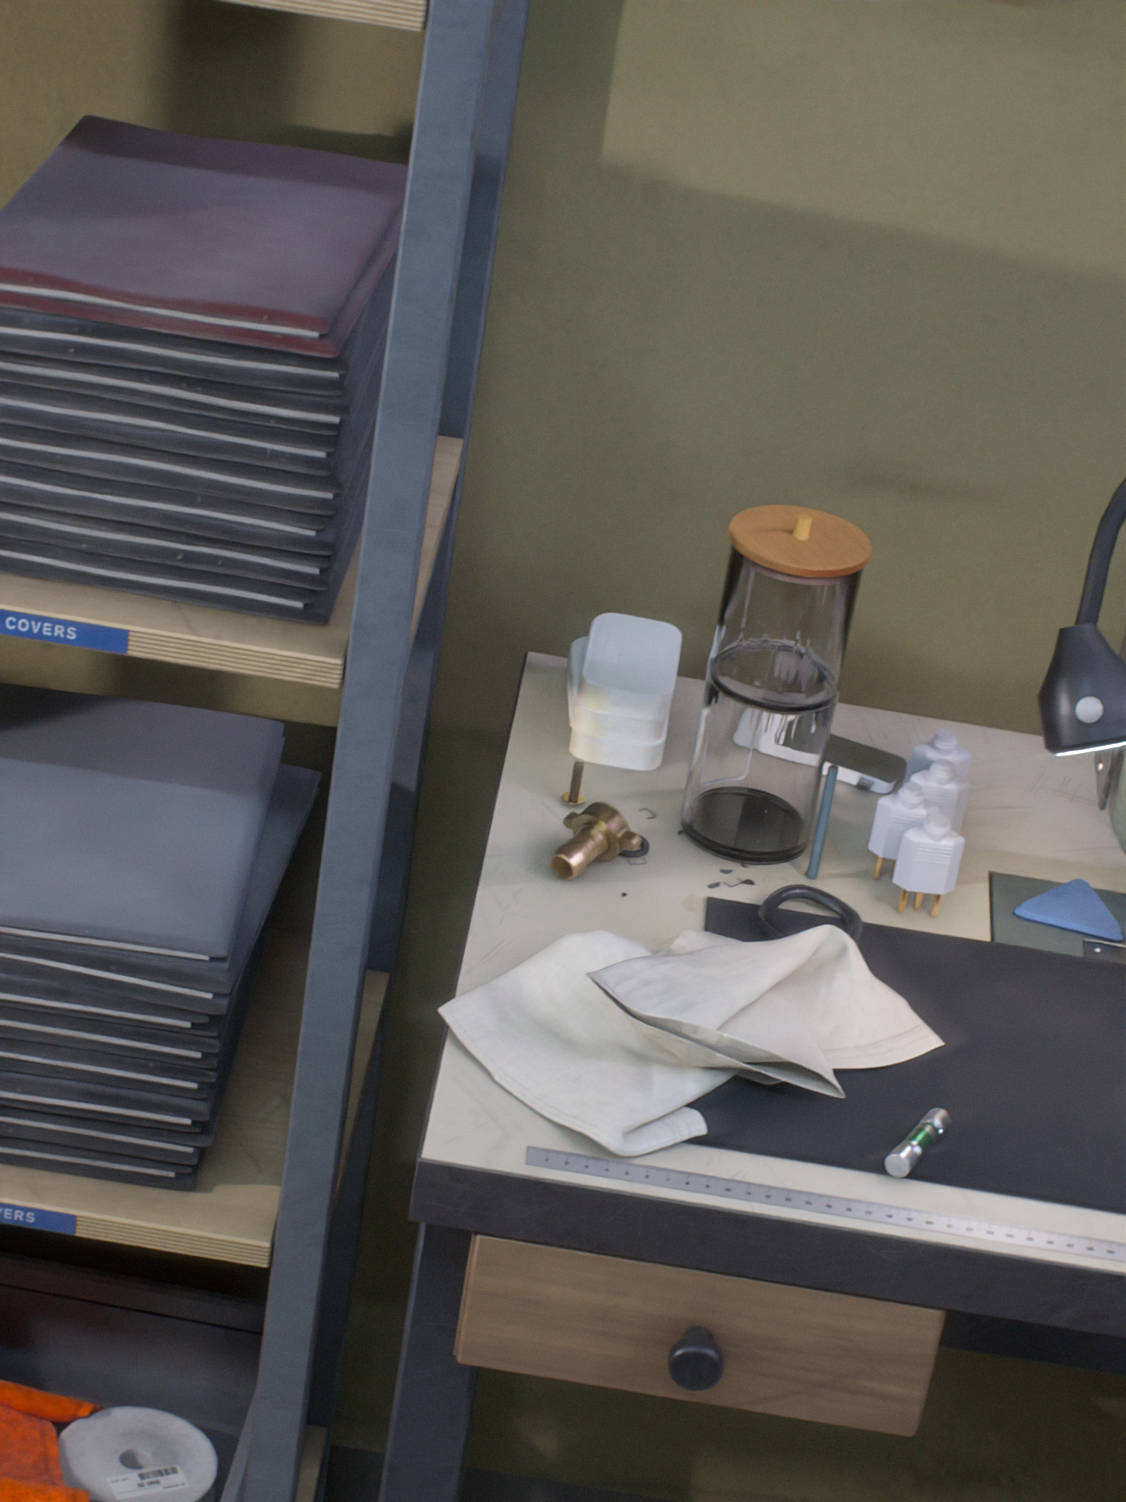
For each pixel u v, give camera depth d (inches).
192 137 81.29
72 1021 80.87
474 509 87.84
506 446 86.98
